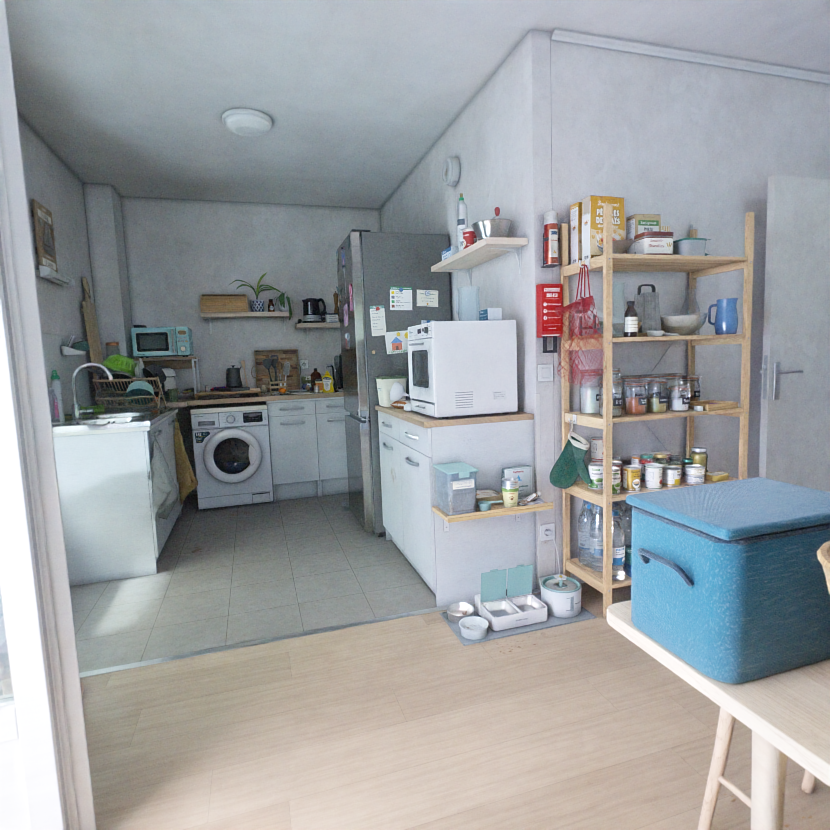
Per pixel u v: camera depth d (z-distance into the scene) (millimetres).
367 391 3419
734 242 2845
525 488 2570
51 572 1269
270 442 4487
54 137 3329
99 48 2421
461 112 3193
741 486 900
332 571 3014
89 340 3914
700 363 2850
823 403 2894
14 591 1185
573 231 2483
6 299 1154
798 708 669
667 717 1724
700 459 2664
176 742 1693
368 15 2259
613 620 922
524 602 2469
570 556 2714
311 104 3026
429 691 1903
